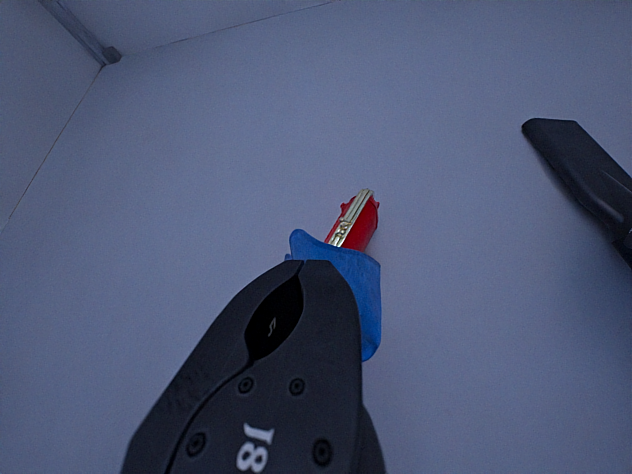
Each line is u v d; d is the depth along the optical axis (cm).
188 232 31.1
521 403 17.9
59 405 24.7
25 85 43.6
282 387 6.3
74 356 26.8
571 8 35.3
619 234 19.6
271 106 38.8
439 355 20.2
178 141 39.7
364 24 43.9
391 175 28.8
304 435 5.2
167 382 23.6
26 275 33.6
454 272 22.8
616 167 21.8
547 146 24.7
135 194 36.3
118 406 23.5
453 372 19.5
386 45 39.9
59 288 31.4
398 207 26.8
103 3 49.1
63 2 48.6
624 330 18.4
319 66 41.0
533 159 26.1
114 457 21.6
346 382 6.2
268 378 6.5
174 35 55.3
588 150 23.3
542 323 19.7
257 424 5.5
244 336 8.1
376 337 17.0
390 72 36.8
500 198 25.0
